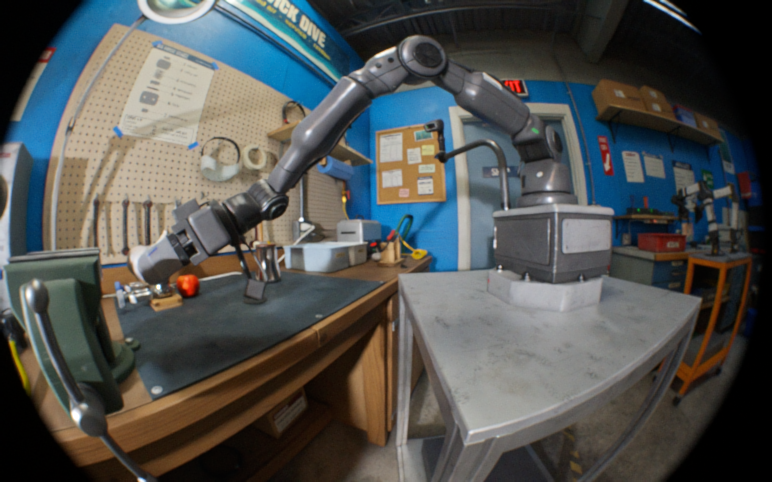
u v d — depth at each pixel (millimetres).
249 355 242
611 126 1065
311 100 1186
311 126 243
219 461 366
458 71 253
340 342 468
